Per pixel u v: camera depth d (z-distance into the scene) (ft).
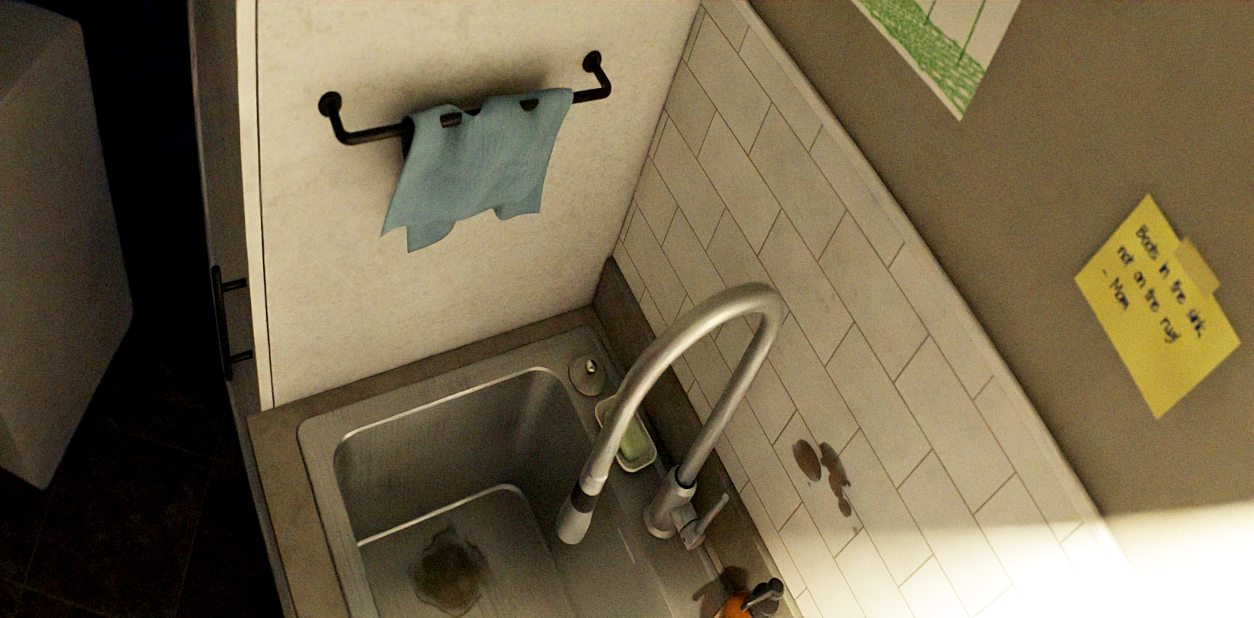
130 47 8.492
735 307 2.542
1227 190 1.682
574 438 4.136
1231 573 1.769
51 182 4.808
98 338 6.004
